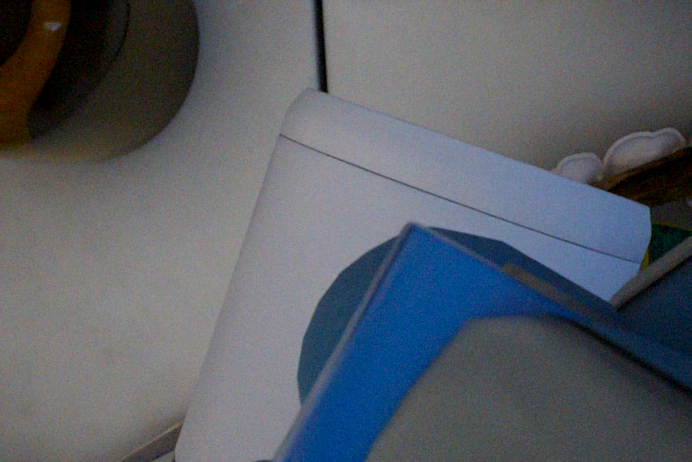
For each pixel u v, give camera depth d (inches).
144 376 13.33
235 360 6.00
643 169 11.21
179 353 13.21
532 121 12.17
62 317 13.57
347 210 5.57
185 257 13.16
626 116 11.93
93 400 13.50
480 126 12.30
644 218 5.97
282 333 5.75
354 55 12.61
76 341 13.53
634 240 5.84
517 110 12.20
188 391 13.20
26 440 13.73
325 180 5.69
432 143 5.43
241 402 5.89
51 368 13.62
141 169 13.27
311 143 5.83
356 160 5.57
